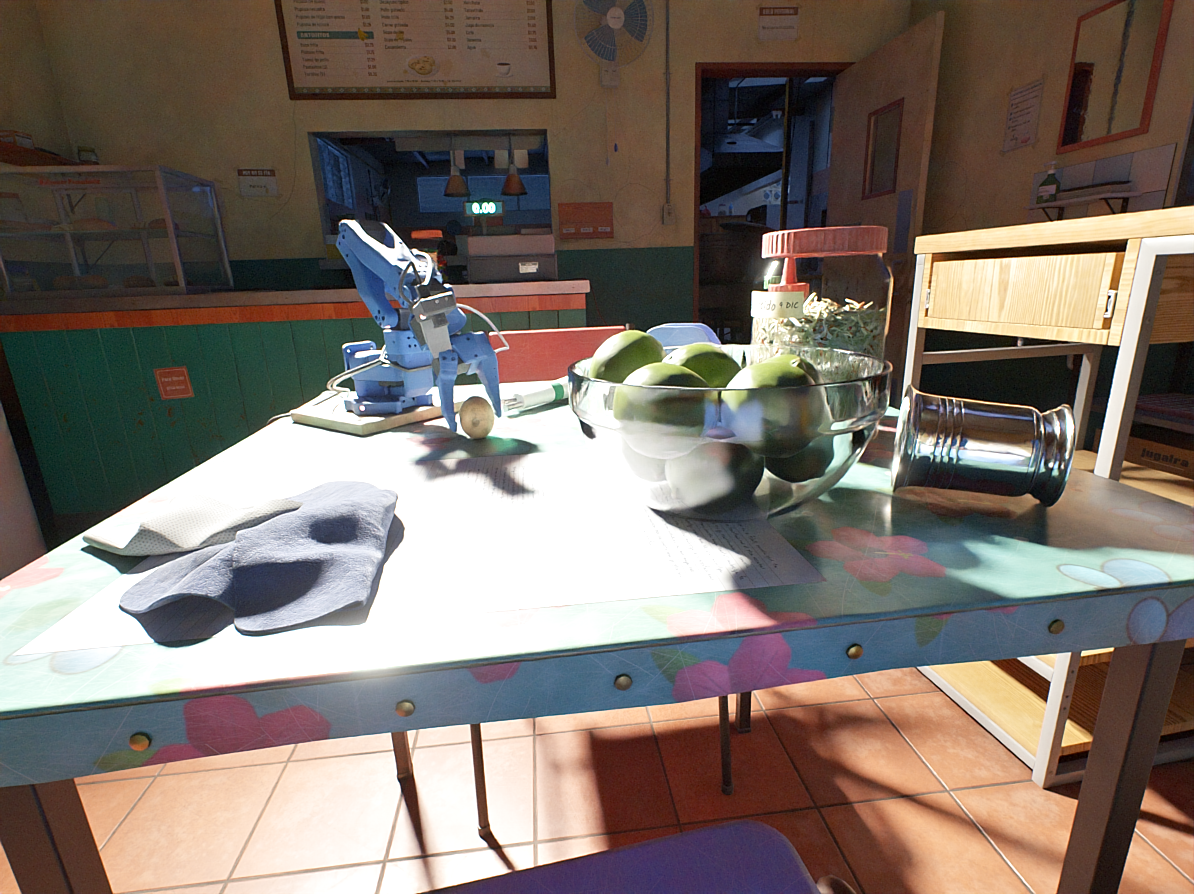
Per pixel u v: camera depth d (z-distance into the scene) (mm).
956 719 1246
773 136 9283
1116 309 877
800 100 8332
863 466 526
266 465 595
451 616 311
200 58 3060
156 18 2995
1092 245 1118
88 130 3091
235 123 3154
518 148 3471
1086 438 2444
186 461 2177
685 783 1113
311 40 3087
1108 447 906
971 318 1137
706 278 4955
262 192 3254
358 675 269
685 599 319
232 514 434
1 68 2710
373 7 3078
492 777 1142
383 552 377
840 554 363
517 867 964
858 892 906
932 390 3377
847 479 494
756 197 10837
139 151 3141
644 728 1253
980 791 1073
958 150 3058
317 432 725
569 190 3422
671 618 302
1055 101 2488
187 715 261
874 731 1222
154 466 2170
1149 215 825
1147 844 965
